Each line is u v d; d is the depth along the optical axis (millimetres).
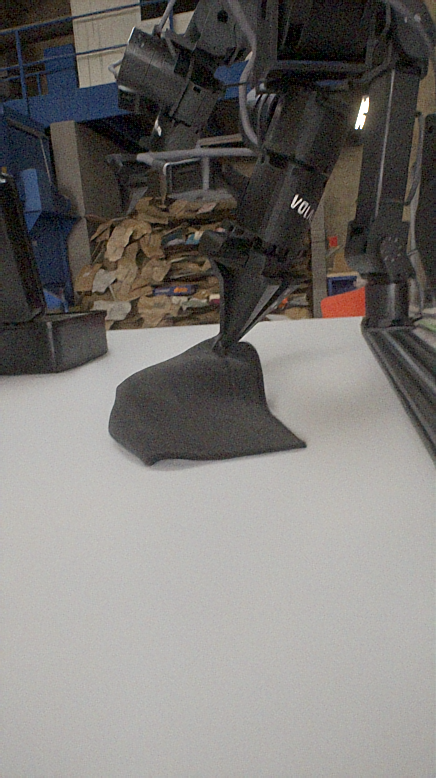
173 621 177
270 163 366
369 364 583
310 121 343
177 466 321
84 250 7827
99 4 7134
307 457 318
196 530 239
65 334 689
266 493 272
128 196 669
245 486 283
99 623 178
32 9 10988
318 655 155
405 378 416
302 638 163
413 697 137
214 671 152
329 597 183
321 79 377
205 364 430
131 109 638
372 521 234
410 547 210
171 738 131
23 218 591
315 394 469
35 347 674
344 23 316
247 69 372
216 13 542
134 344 921
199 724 134
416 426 342
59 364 680
